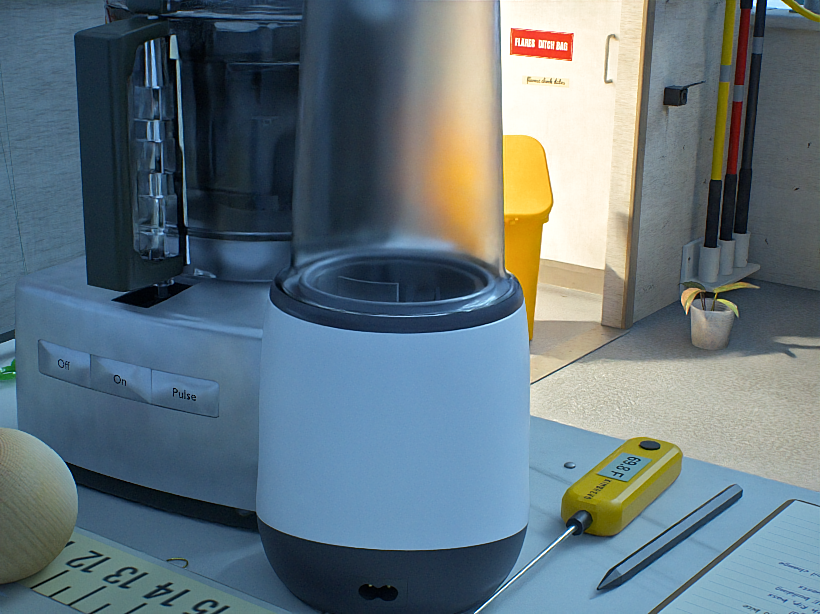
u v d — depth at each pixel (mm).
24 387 781
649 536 730
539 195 3440
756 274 4170
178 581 635
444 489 606
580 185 3855
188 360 710
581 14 3733
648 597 668
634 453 785
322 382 598
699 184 3919
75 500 635
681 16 3616
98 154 687
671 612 645
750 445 2932
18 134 1941
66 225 2043
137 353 724
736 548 710
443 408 596
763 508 766
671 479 785
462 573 622
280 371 615
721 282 3929
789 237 4083
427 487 603
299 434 611
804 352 3525
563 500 734
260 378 642
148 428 732
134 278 707
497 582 645
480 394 603
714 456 2871
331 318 592
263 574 681
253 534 723
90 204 698
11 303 1987
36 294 759
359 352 589
